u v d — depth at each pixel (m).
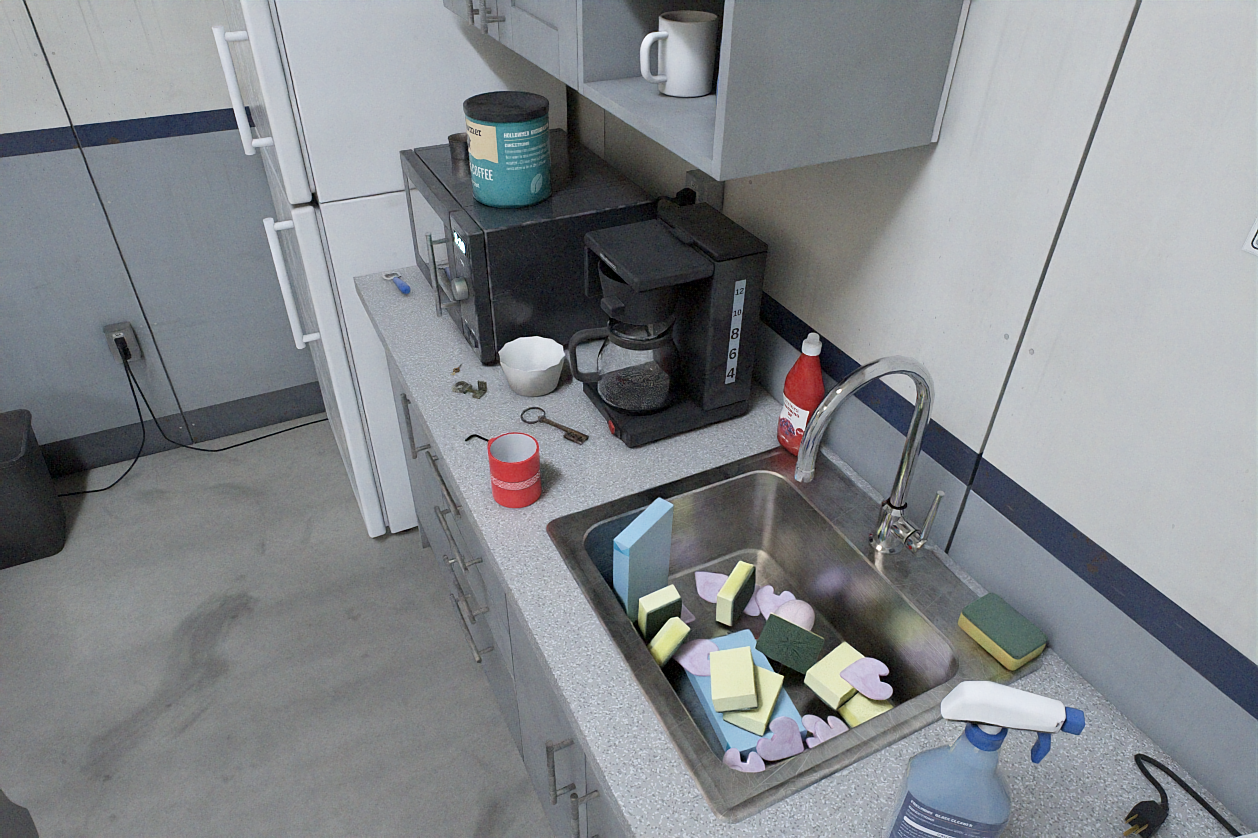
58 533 2.459
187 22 2.225
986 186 1.018
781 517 1.424
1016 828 0.918
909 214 1.145
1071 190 0.920
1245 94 0.741
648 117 1.079
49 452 2.688
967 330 1.105
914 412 1.119
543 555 1.242
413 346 1.714
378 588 2.379
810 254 1.368
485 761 1.954
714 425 1.508
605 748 0.990
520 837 1.812
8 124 2.173
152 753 1.960
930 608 1.166
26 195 2.277
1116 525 0.976
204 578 2.402
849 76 0.948
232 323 2.725
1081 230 0.919
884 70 0.966
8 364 2.490
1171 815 0.932
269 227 1.889
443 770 1.935
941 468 1.219
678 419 1.459
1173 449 0.888
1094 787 0.958
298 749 1.973
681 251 1.330
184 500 2.667
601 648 1.107
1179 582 0.922
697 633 1.341
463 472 1.394
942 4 0.951
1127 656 1.010
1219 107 0.762
